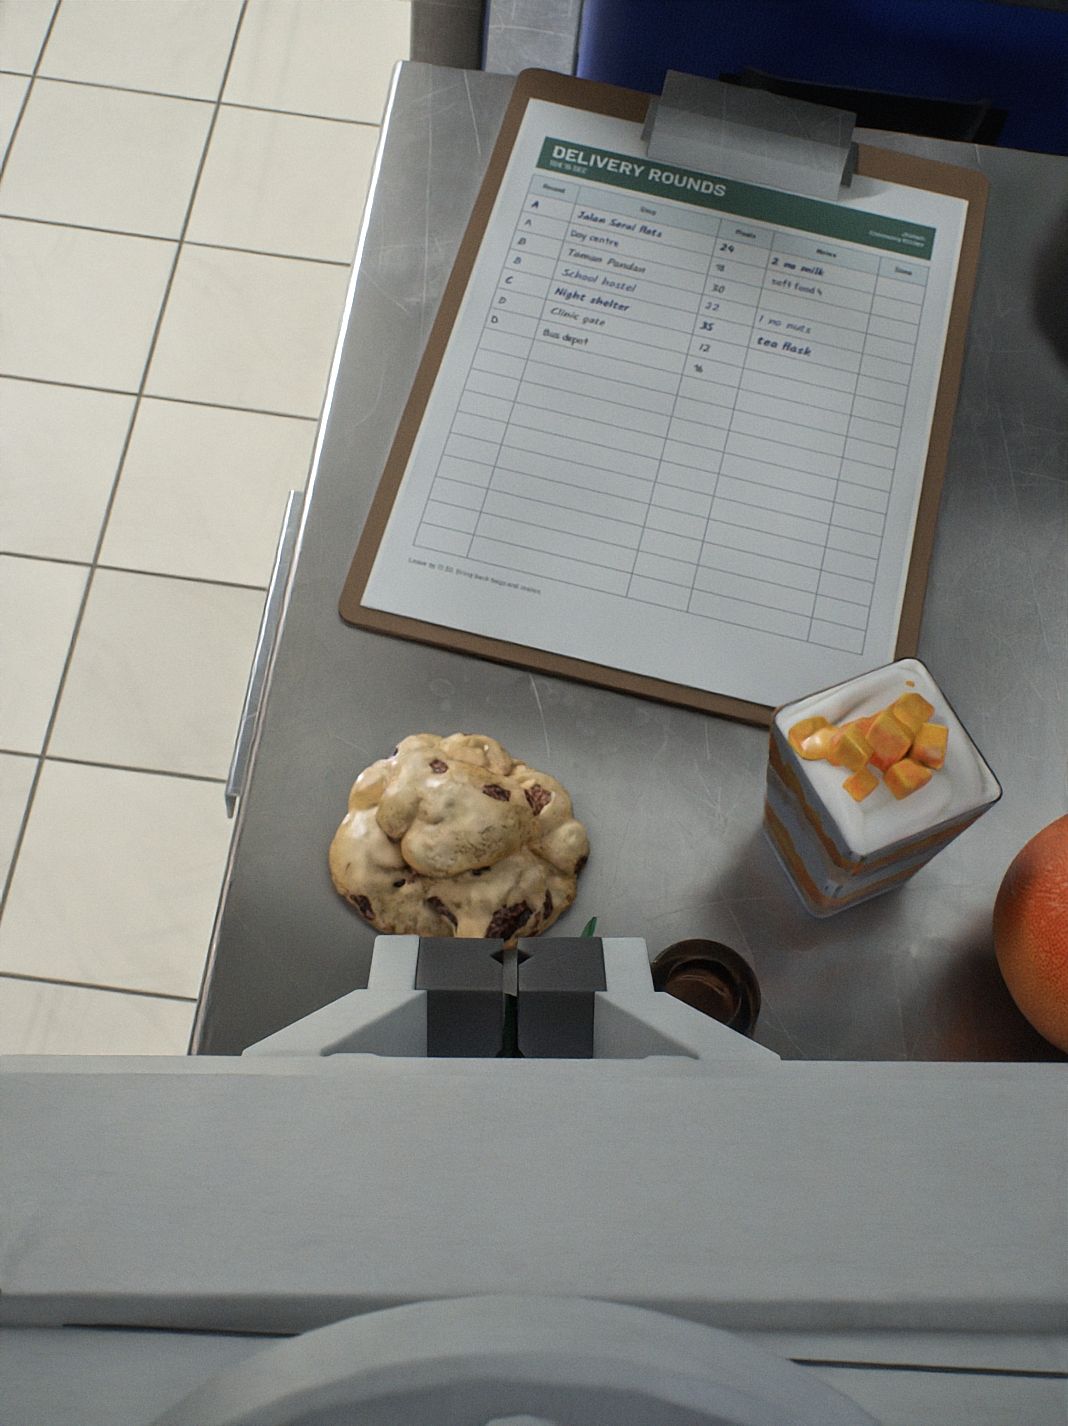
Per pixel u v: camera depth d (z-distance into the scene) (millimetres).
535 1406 106
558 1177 149
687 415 809
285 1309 134
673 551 774
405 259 843
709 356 826
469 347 817
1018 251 877
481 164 875
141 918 1591
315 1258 138
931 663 763
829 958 697
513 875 679
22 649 1706
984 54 1073
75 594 1739
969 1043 686
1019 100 1100
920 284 856
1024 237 881
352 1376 106
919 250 866
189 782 1656
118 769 1659
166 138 2020
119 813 1636
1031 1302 135
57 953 1570
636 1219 144
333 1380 106
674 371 820
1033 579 788
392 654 744
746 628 759
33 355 1866
